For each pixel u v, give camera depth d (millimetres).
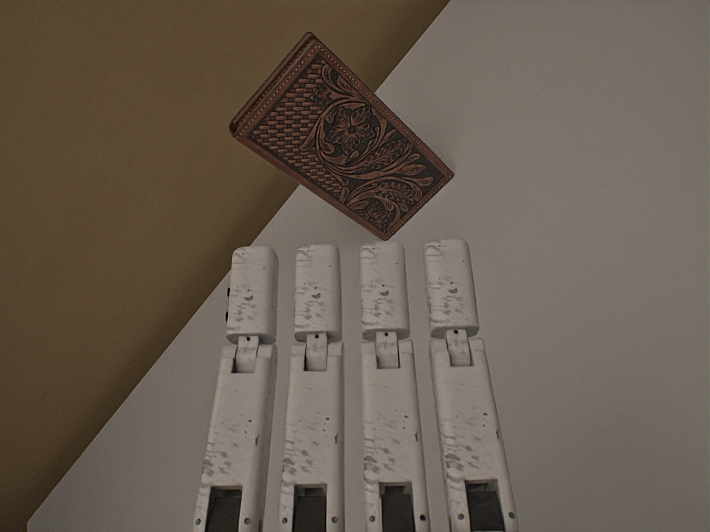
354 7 595
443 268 157
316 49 363
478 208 457
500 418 373
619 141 396
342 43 613
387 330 152
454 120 516
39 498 796
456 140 504
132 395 706
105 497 655
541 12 496
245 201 672
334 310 154
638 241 359
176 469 585
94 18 490
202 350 640
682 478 293
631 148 387
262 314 154
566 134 428
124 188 593
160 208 625
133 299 678
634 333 338
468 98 515
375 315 152
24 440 723
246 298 156
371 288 156
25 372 665
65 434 750
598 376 342
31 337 642
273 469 493
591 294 366
